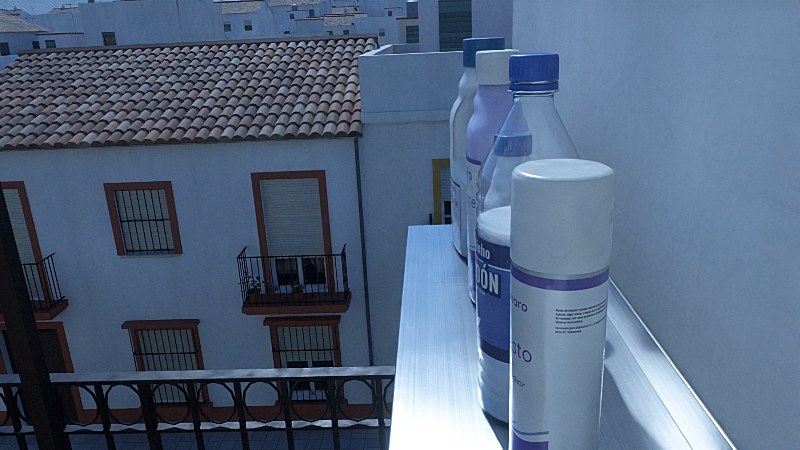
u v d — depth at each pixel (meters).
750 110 0.351
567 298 0.329
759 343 0.350
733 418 0.383
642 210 0.537
